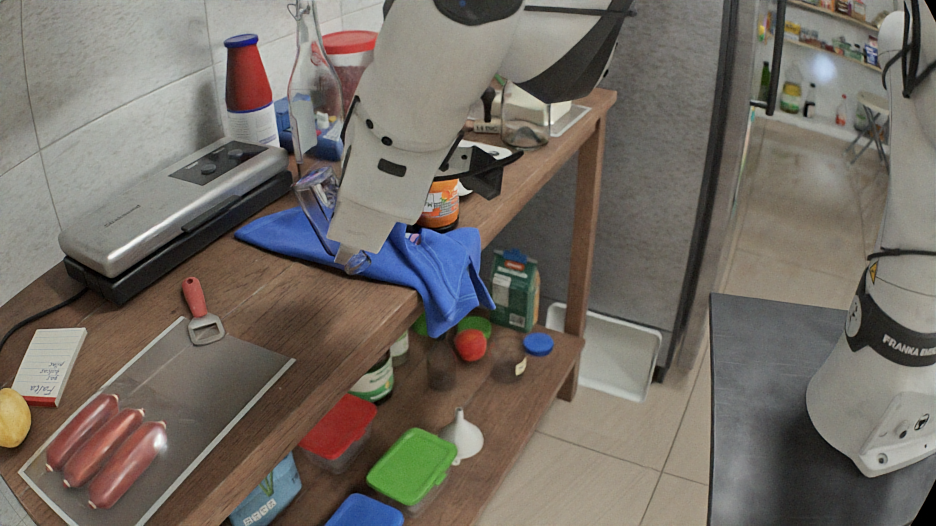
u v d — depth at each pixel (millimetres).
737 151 1386
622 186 1578
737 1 1220
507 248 1847
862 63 3041
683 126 1423
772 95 1305
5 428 486
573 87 501
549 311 1847
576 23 475
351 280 774
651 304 1706
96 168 846
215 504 513
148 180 855
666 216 1559
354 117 490
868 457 463
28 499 460
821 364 590
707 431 1688
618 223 1636
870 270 463
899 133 410
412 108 456
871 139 2998
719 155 1422
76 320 704
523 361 1517
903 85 372
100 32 778
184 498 499
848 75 3293
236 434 567
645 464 1607
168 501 494
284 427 586
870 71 3187
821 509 438
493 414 1452
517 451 1358
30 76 686
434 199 826
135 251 720
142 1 828
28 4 632
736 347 623
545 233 1760
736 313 669
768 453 502
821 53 3328
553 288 1840
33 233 763
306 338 685
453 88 434
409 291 754
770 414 541
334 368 645
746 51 1260
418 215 490
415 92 439
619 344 1801
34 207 756
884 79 439
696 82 1355
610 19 469
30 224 755
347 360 659
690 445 1650
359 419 1327
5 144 679
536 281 1638
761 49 1561
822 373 536
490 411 1460
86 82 785
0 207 696
